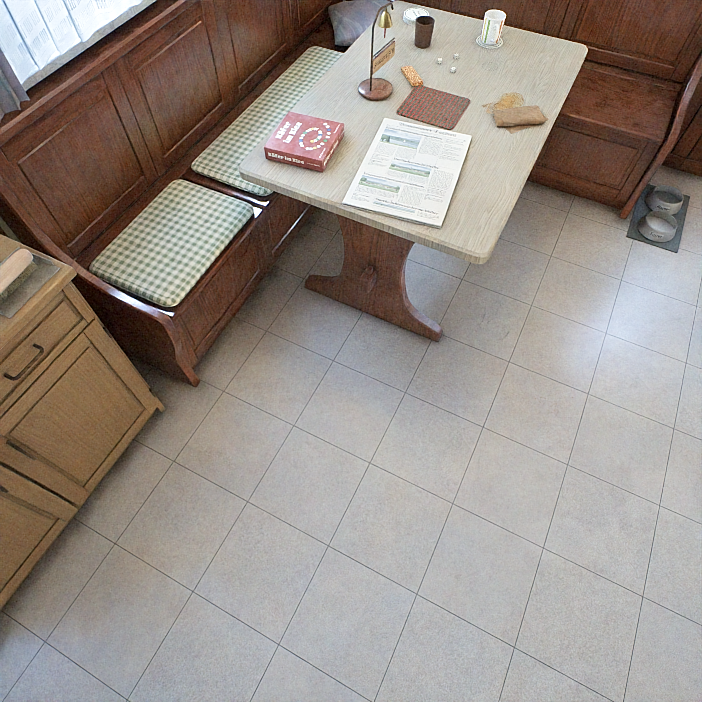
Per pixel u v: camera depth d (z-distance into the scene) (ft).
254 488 6.014
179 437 6.358
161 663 5.089
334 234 8.178
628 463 6.152
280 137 5.307
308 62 7.915
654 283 7.614
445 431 6.382
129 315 5.670
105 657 5.118
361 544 5.676
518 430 6.384
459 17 6.883
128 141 6.009
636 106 7.466
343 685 4.984
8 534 4.761
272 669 5.057
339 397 6.640
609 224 8.264
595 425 6.414
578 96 7.605
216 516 5.846
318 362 6.921
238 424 6.447
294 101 7.354
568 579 5.476
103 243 6.081
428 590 5.426
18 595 5.421
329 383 6.750
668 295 7.494
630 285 7.596
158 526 5.790
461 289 7.573
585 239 8.092
